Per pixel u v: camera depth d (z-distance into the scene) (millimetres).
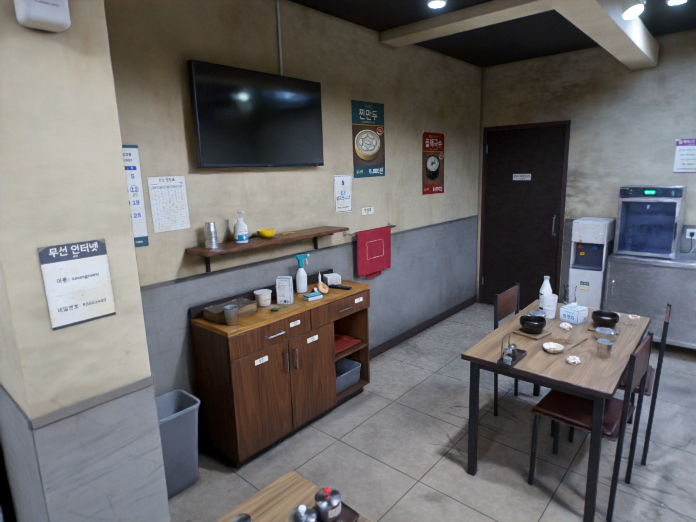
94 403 1184
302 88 2919
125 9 2146
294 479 1407
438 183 4546
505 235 5149
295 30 2942
